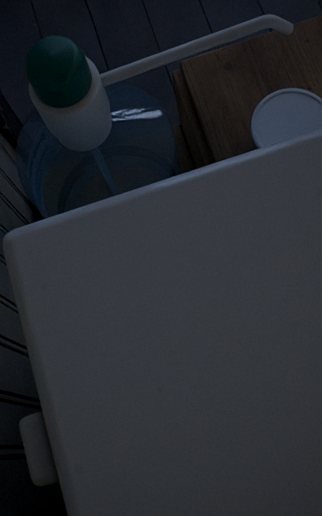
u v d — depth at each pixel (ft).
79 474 1.745
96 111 2.542
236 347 1.795
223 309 1.828
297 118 3.059
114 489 1.725
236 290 1.839
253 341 1.795
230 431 1.736
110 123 2.775
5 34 5.520
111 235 1.922
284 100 3.091
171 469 1.725
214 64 3.455
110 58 5.351
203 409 1.759
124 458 1.744
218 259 1.869
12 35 5.510
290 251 1.854
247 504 1.682
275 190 1.909
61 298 1.885
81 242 1.926
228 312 1.824
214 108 3.384
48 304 1.884
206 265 1.868
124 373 1.807
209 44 2.513
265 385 1.759
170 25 5.379
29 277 1.912
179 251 1.887
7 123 3.979
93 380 1.810
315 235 1.859
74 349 1.840
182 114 3.748
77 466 1.751
